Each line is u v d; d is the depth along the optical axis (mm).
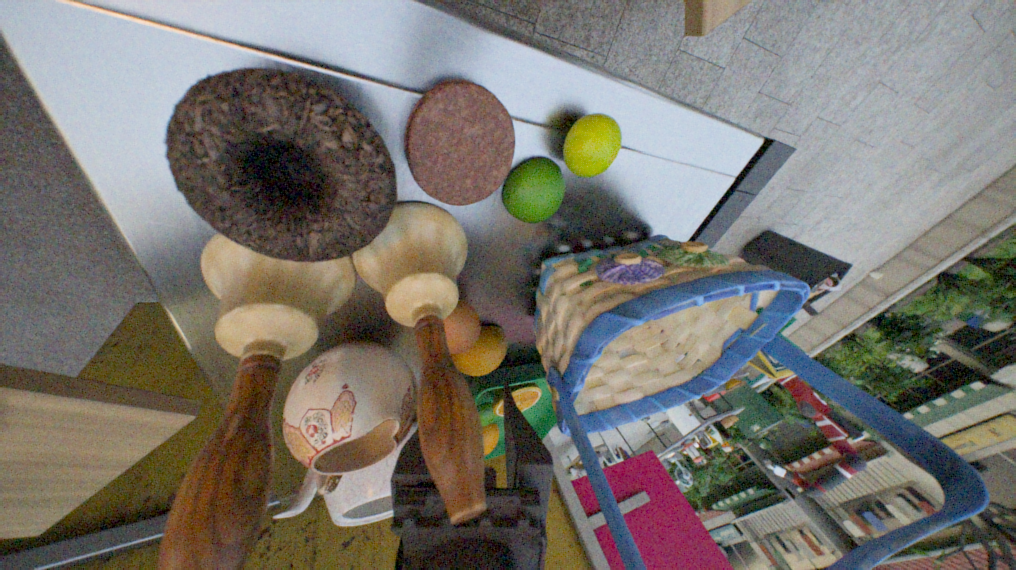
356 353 207
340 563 469
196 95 94
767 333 228
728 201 303
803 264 1924
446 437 104
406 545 150
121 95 114
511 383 339
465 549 144
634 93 186
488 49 144
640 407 266
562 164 202
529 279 270
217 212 114
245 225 119
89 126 116
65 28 100
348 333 237
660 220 279
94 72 108
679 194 264
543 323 255
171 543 82
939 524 137
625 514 642
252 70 98
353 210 127
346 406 180
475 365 283
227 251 154
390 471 292
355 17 122
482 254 231
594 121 164
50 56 103
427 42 135
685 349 294
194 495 89
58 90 108
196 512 86
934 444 166
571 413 182
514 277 262
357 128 112
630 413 261
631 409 264
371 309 229
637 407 266
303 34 120
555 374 204
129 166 128
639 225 273
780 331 3374
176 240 153
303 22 118
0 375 159
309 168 139
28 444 185
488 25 139
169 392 588
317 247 134
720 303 257
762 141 256
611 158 175
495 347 286
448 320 221
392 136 155
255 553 453
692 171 250
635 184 237
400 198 179
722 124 228
